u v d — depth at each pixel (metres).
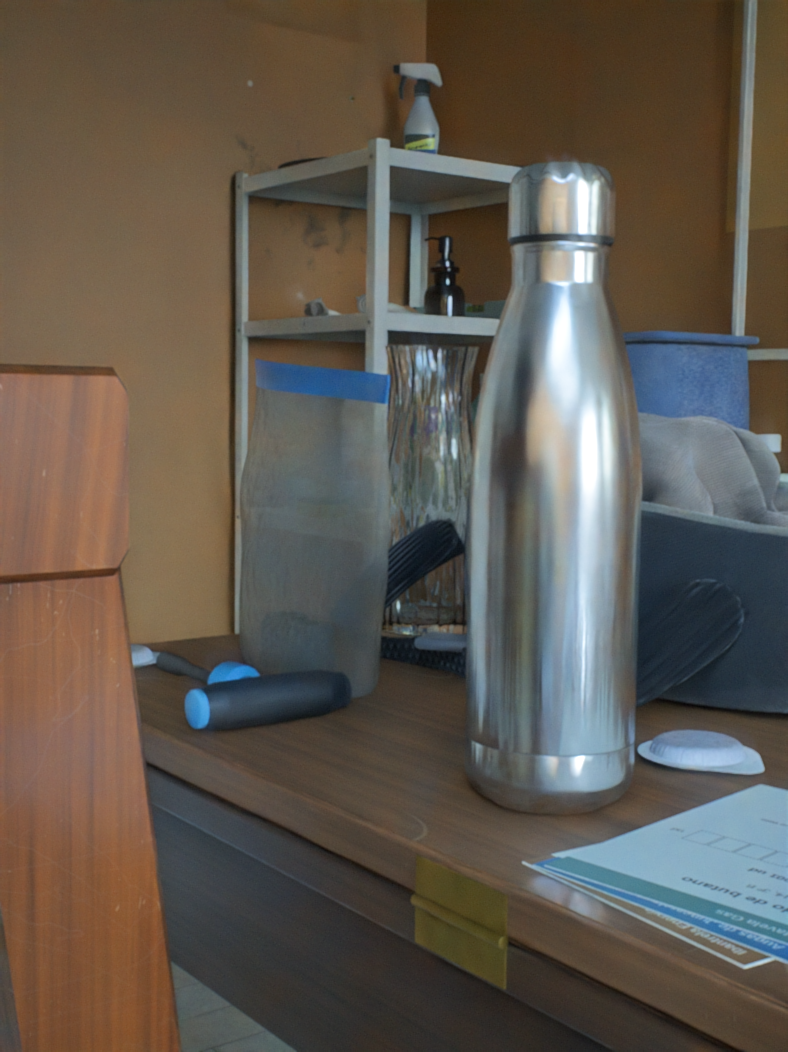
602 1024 0.429
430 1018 0.531
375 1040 0.561
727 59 2.241
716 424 0.789
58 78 2.388
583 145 2.511
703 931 0.424
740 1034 0.385
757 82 2.195
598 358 0.524
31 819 0.263
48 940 0.267
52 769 0.264
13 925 0.263
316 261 2.743
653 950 0.413
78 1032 0.274
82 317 2.450
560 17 2.545
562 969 0.446
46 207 2.393
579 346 0.522
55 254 2.410
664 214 2.362
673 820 0.532
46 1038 0.269
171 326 2.558
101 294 2.468
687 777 0.601
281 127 2.669
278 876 0.617
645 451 0.767
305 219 2.719
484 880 0.473
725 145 2.251
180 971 2.166
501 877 0.471
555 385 0.520
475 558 0.544
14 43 2.337
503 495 0.528
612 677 0.533
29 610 0.258
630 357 2.044
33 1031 0.267
